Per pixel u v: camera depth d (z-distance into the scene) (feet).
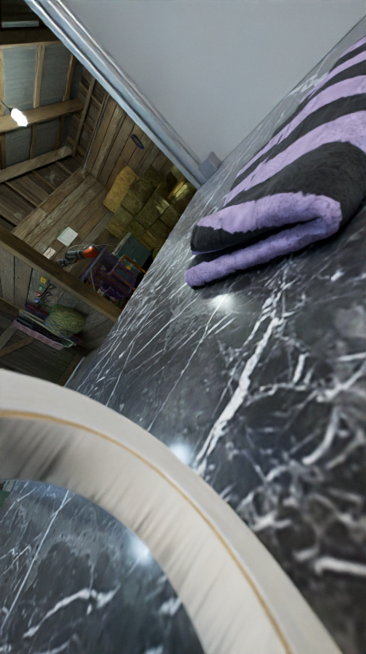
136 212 15.889
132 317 1.261
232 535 0.225
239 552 0.207
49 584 0.489
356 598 0.186
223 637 0.175
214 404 0.426
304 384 0.319
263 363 0.394
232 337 0.499
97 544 0.448
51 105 13.739
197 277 0.726
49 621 0.428
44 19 1.591
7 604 0.567
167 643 0.266
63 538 0.548
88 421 0.248
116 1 1.486
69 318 9.815
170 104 1.821
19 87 11.735
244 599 0.178
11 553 0.715
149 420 0.558
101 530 0.463
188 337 0.649
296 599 0.199
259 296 0.510
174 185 14.852
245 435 0.342
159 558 0.223
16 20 9.415
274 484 0.277
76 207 17.606
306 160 0.421
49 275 8.501
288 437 0.295
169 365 0.639
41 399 0.229
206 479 0.350
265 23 1.332
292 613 0.182
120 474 0.243
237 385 0.410
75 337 13.080
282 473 0.277
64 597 0.434
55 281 8.736
